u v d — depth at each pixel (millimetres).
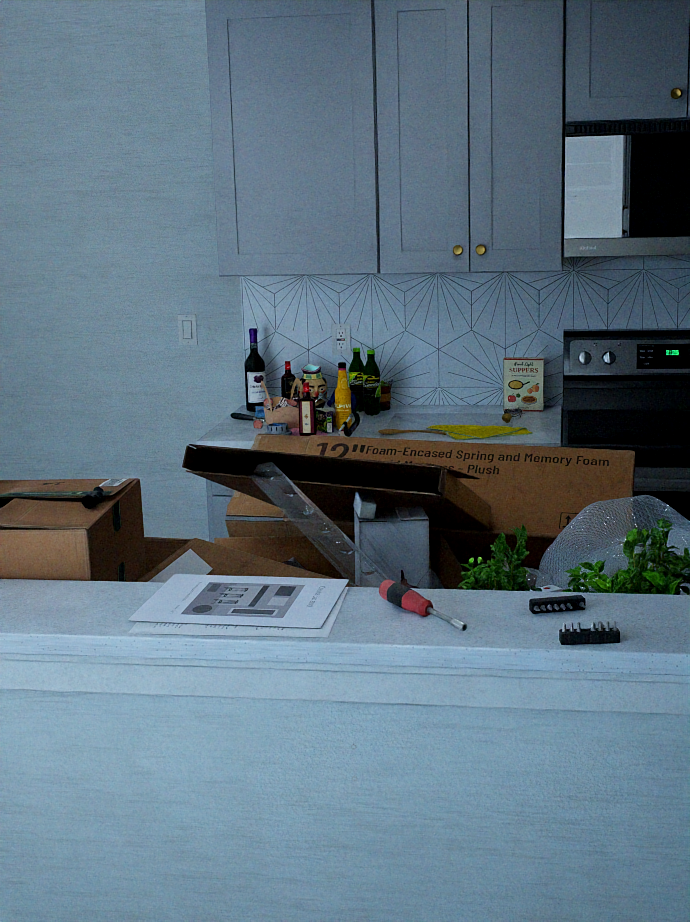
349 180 4377
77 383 5032
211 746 1865
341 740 1831
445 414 4641
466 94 4250
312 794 1857
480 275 4695
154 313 4922
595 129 4151
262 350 4883
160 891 1931
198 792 1885
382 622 1833
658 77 4153
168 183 4803
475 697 1767
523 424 4435
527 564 3718
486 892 1848
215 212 4800
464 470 3858
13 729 1909
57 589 2019
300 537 3655
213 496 4379
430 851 1848
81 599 1969
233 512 3848
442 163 4317
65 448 5100
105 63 4742
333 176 4383
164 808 1899
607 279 4629
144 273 4893
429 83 4267
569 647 1721
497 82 4233
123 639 1807
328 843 1870
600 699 1740
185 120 4742
